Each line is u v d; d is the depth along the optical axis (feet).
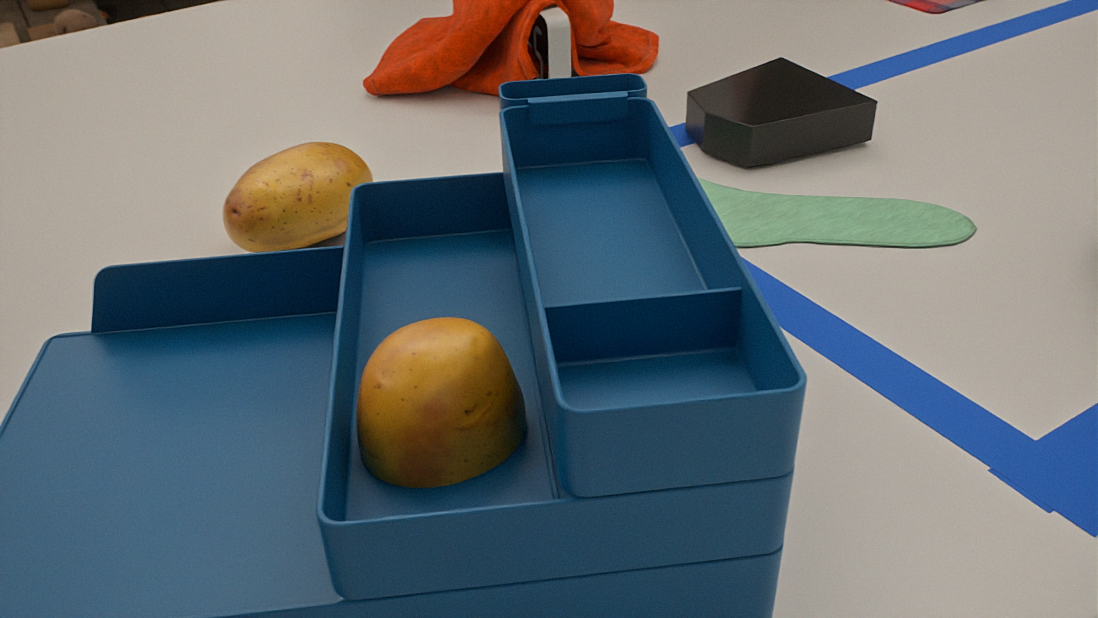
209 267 1.686
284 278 1.715
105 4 8.885
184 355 1.667
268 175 1.860
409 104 2.548
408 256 1.650
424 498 1.172
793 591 1.258
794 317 1.740
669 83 2.614
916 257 1.890
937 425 1.502
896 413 1.529
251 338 1.703
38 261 1.966
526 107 1.598
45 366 1.652
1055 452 1.447
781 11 3.058
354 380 1.365
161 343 1.699
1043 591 1.245
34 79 2.771
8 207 2.155
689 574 1.090
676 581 1.094
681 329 1.187
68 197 2.185
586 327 1.169
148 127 2.479
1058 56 2.705
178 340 1.705
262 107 2.560
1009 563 1.284
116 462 1.446
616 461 0.986
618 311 1.163
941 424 1.503
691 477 1.011
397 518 0.996
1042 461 1.432
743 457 1.004
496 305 1.517
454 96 2.582
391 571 1.033
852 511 1.366
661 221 1.486
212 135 2.428
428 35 2.787
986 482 1.403
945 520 1.347
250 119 2.500
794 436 1.004
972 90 2.529
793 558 1.302
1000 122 2.370
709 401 0.958
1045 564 1.280
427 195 1.661
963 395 1.557
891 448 1.466
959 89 2.536
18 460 1.455
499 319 1.485
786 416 0.980
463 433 1.166
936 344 1.668
